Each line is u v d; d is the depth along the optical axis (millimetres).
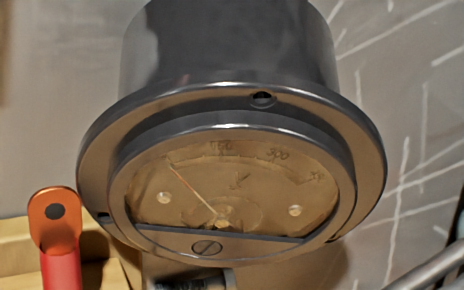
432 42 277
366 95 279
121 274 256
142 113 182
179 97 178
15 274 255
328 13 258
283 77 179
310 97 180
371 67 274
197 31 200
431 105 291
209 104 180
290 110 183
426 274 72
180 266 291
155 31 208
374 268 325
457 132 302
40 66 235
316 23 216
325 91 183
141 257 270
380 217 312
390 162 299
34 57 233
